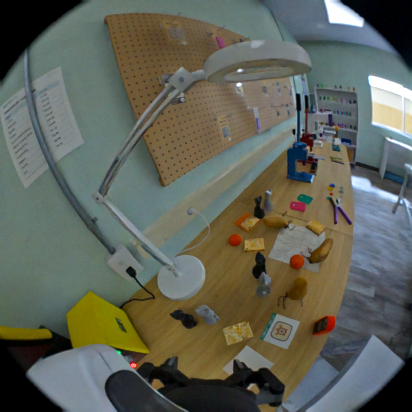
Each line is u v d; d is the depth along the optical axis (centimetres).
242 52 9.8
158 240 51.4
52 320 23.8
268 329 32.2
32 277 20.2
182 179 56.7
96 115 27.6
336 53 95.9
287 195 76.0
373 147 166.7
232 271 51.4
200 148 54.9
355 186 177.3
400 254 69.2
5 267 11.5
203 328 37.3
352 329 56.7
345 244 42.9
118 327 30.0
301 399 24.9
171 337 36.1
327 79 155.1
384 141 136.5
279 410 14.4
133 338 31.1
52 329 22.7
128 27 15.9
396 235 86.4
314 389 27.1
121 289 47.4
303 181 81.3
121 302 48.1
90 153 30.4
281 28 79.0
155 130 39.9
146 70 29.3
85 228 34.4
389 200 125.3
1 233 11.4
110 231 40.9
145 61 27.4
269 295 40.6
